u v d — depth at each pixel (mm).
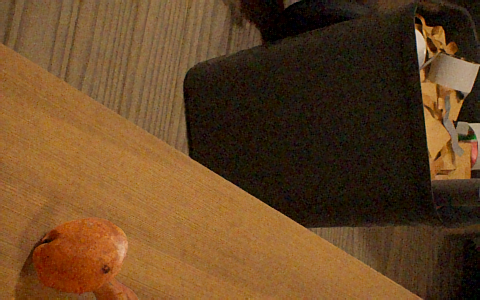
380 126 1717
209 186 536
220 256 537
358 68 1742
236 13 2161
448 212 1912
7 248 416
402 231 2700
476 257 3112
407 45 1683
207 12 2073
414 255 2744
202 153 1940
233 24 2147
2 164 419
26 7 1652
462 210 1902
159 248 496
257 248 567
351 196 1751
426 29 1805
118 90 1817
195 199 525
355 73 1745
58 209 443
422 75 1795
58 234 424
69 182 450
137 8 1894
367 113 1732
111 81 1804
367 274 670
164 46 1942
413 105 1677
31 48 1651
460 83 1765
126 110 1829
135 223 484
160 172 504
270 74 1848
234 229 550
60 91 452
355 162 1746
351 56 1750
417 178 1674
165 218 503
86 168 460
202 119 1940
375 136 1723
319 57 1787
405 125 1690
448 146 1797
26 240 425
